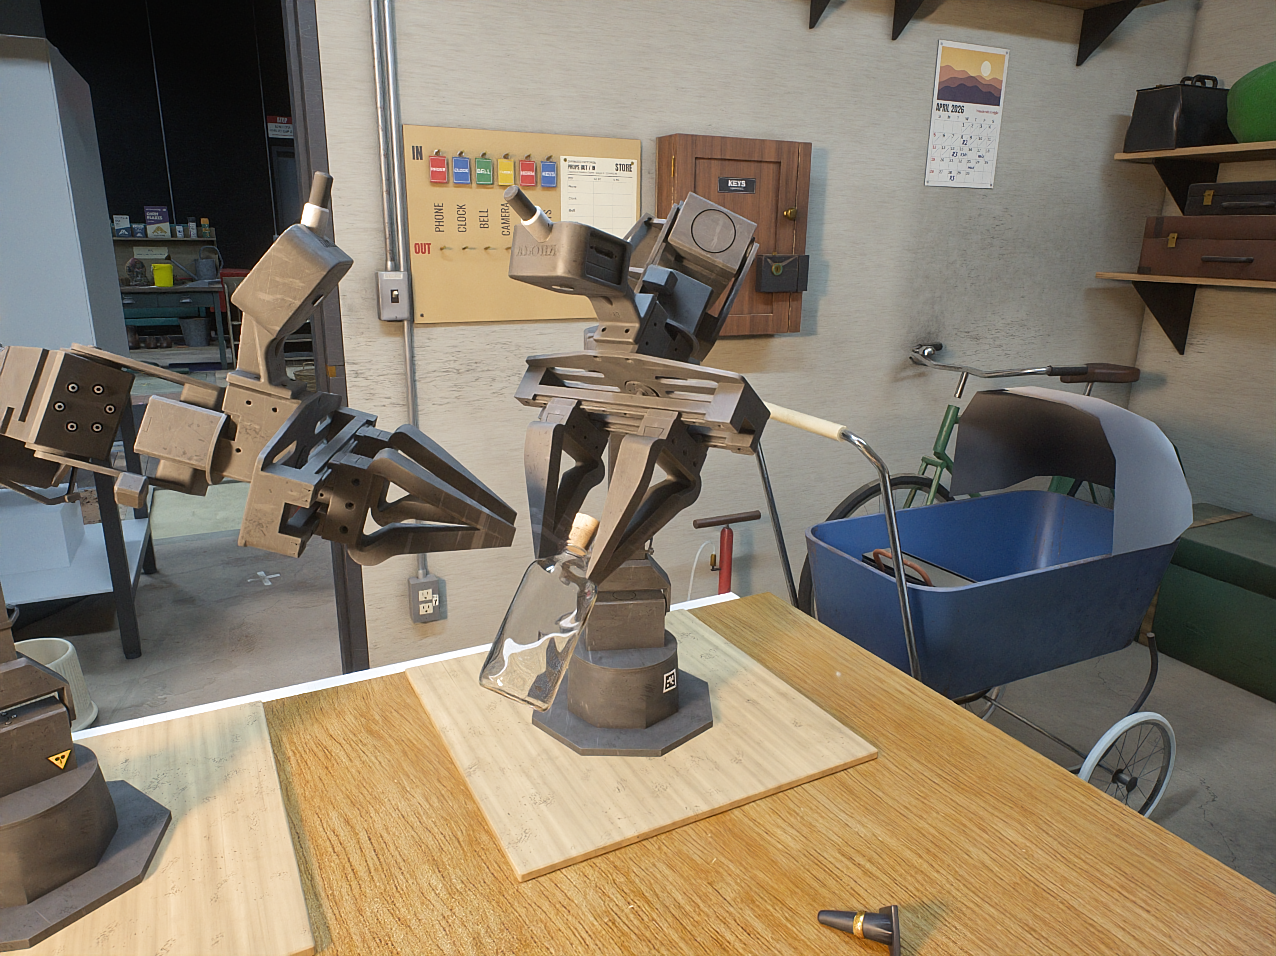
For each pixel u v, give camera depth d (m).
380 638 2.329
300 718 0.999
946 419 2.626
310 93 1.928
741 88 2.385
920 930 0.707
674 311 0.486
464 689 1.046
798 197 2.414
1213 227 2.728
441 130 2.057
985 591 1.638
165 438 0.408
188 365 8.647
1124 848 0.805
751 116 2.420
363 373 2.133
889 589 1.654
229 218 10.504
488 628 2.465
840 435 1.467
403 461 0.408
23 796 0.711
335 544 2.264
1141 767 2.311
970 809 0.857
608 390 0.503
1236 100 2.690
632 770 0.894
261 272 0.383
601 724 0.951
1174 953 0.687
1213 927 0.714
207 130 10.174
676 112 2.319
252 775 0.877
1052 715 2.556
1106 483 2.104
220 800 0.838
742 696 1.039
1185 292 3.170
